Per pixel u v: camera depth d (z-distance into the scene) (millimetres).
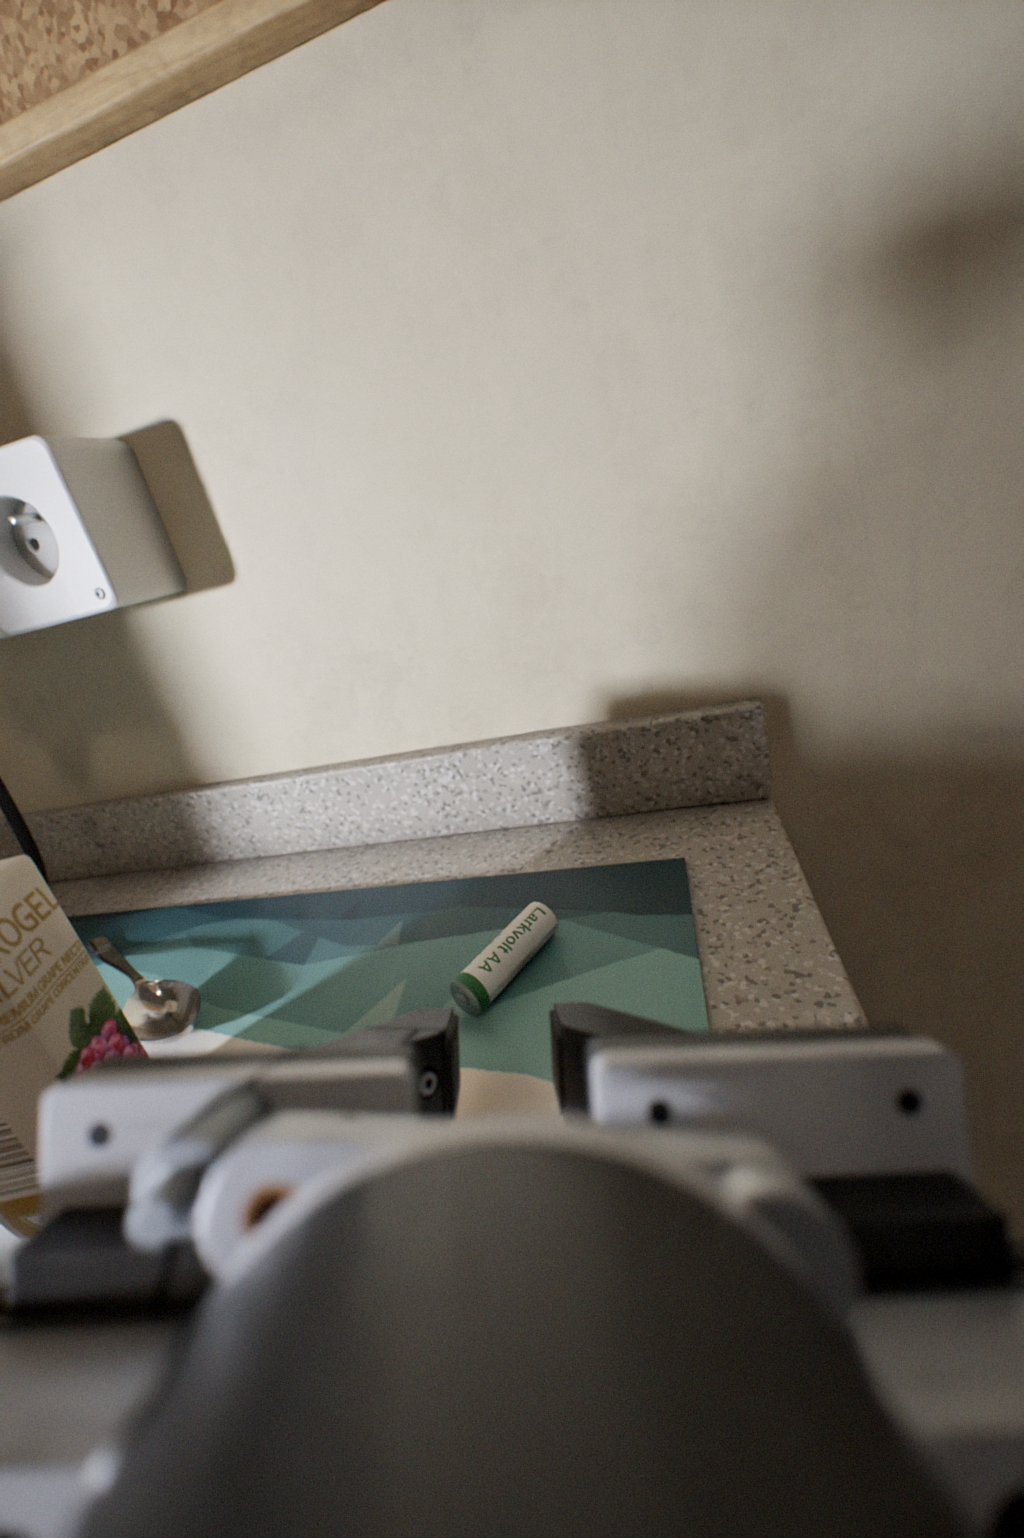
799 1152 71
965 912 329
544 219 245
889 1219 63
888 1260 63
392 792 351
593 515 285
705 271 242
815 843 330
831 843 328
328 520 310
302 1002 249
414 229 254
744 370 252
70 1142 72
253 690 358
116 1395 53
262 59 239
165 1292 63
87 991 180
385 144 245
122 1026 191
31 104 252
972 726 291
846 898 339
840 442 256
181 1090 72
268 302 276
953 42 205
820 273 235
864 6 206
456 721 341
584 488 281
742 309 244
